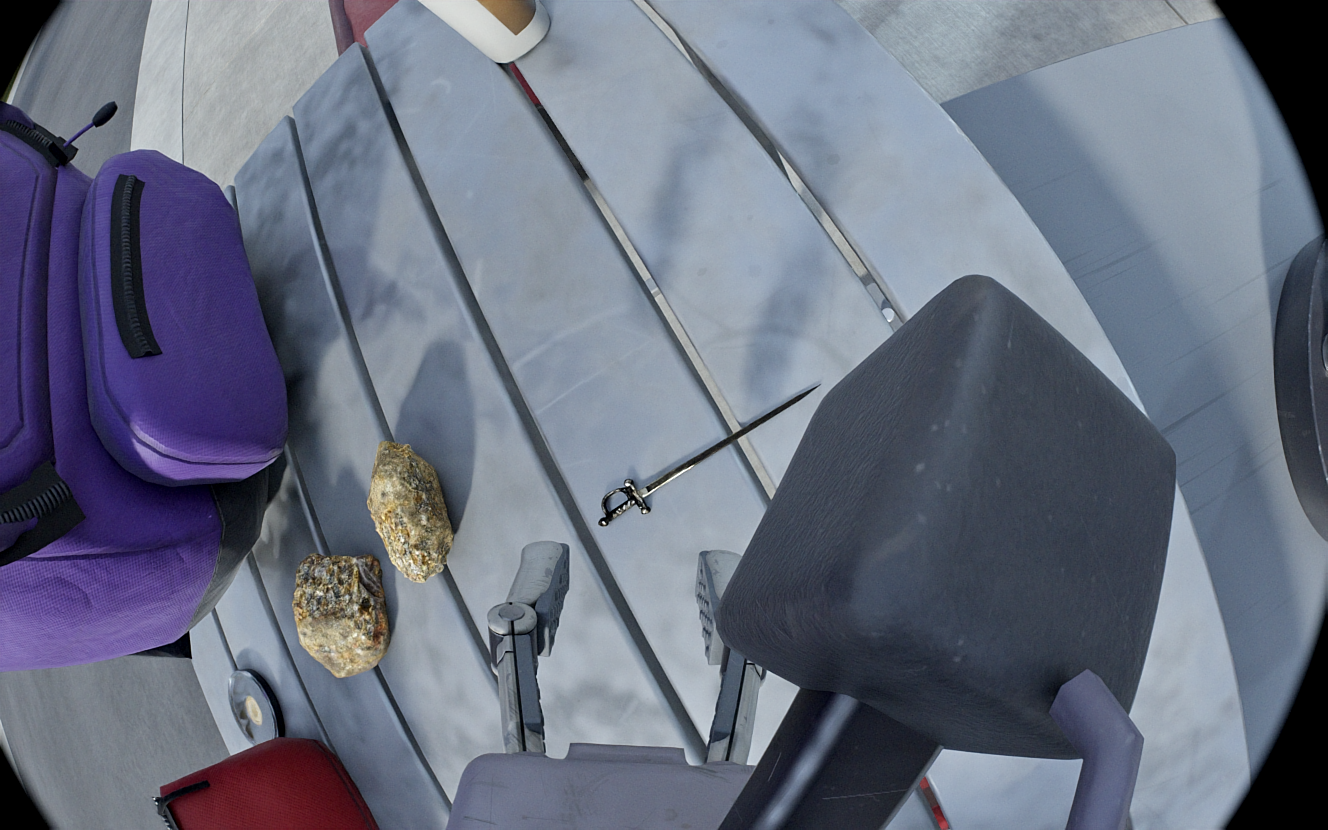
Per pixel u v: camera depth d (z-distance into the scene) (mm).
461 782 91
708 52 239
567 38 265
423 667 273
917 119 207
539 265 261
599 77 257
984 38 772
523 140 269
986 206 197
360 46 328
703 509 230
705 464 231
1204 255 245
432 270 283
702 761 227
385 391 289
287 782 252
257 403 251
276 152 345
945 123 203
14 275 171
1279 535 215
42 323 180
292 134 344
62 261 204
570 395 252
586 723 242
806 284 221
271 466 321
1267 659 208
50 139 212
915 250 207
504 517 260
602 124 255
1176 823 143
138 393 194
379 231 298
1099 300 274
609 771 94
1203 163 241
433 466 275
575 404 251
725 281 232
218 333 251
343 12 894
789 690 214
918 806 192
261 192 347
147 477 207
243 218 352
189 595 236
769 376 224
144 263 224
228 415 231
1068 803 167
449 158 285
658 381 239
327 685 299
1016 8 747
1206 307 245
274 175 342
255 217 346
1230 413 237
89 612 177
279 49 1441
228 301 270
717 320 232
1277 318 220
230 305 270
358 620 265
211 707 349
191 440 211
